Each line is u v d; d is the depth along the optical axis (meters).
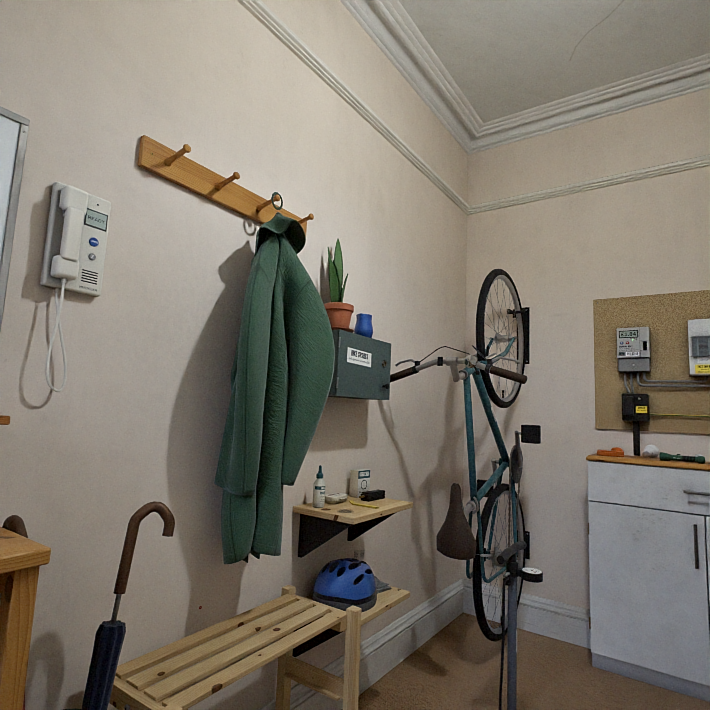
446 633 2.405
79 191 1.025
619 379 2.396
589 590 2.363
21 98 0.992
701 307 2.243
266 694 1.487
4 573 0.704
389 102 2.245
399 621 2.139
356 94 1.968
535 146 2.804
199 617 1.299
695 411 2.205
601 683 2.007
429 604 2.371
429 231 2.546
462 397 2.831
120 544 1.129
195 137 1.343
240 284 1.459
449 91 2.548
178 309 1.279
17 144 0.970
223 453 1.310
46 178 1.025
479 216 2.947
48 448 1.010
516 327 2.731
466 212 2.958
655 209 2.413
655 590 2.009
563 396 2.544
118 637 0.935
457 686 1.937
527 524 2.564
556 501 2.498
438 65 2.375
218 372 1.380
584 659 2.204
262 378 1.270
